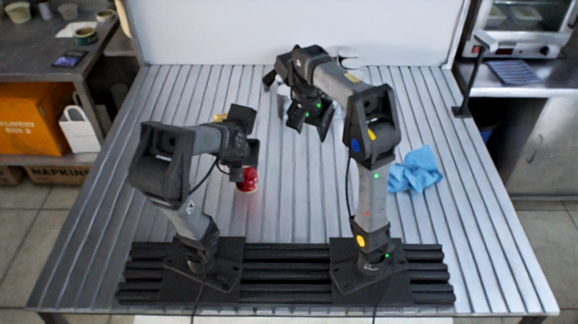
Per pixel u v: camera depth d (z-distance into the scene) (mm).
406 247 1091
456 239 1158
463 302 1026
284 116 1509
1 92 2074
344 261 1043
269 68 1769
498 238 1167
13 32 2101
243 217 1210
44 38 2055
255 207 1236
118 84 2510
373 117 808
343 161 1375
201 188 1288
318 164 1364
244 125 1001
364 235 927
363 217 911
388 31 1680
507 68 1883
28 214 2367
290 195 1270
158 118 1529
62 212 2379
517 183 2250
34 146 2220
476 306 1018
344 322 1697
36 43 2020
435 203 1250
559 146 2065
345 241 1097
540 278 1072
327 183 1305
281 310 1011
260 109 1570
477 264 1102
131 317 1942
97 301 1023
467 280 1069
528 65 1915
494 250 1133
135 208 1231
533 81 1810
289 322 1697
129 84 2521
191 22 1657
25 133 2158
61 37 2061
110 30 2123
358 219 931
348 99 763
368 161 810
